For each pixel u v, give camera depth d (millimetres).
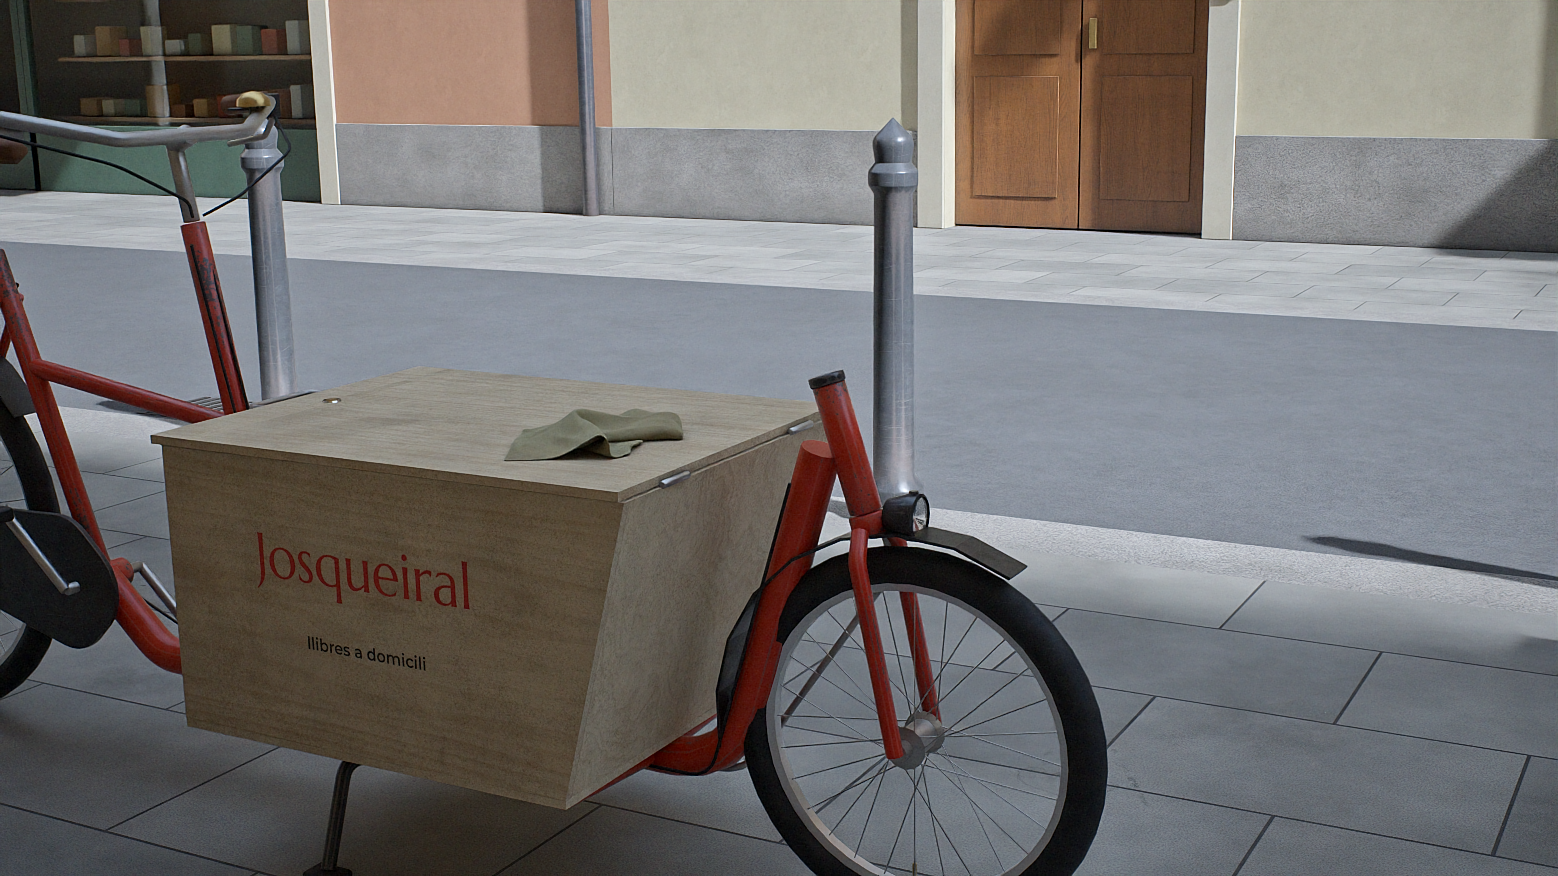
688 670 2415
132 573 2966
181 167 2681
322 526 2329
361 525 2297
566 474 2180
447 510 2226
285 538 2363
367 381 2787
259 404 2647
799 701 2436
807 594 2299
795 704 2439
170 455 2433
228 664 2460
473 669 2256
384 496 2269
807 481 2263
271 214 5025
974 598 2191
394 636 2307
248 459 2367
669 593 2285
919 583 2227
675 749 2447
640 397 2633
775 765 2388
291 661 2402
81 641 2918
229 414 2718
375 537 2290
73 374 2873
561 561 2158
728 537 2383
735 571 2439
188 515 2439
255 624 2420
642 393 2662
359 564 2311
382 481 2266
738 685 2379
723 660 2373
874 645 2217
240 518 2395
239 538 2403
